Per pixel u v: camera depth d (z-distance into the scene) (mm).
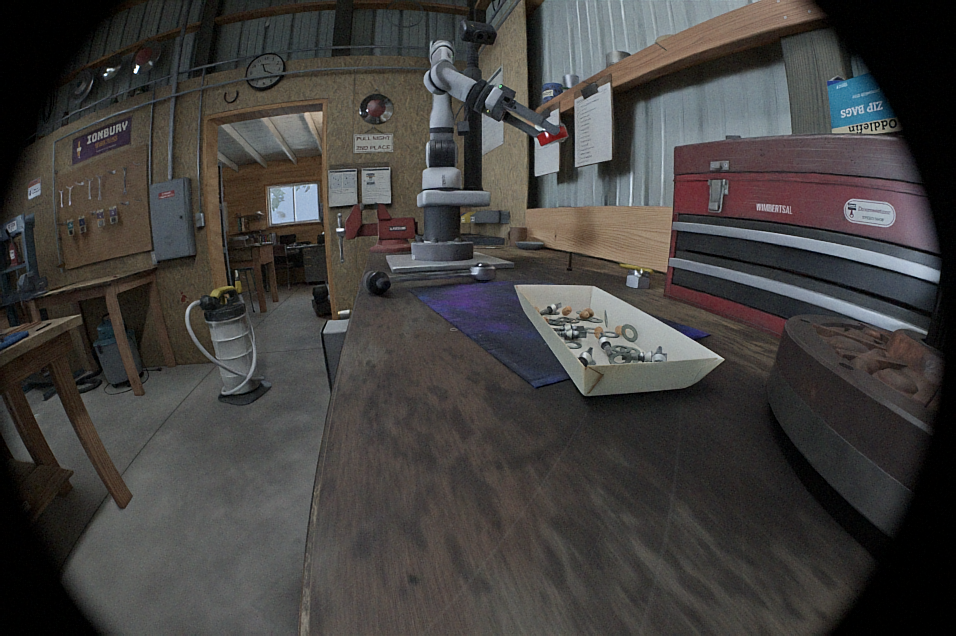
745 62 461
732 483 116
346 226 1190
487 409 196
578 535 105
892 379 70
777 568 67
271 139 4132
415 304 443
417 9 1886
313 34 1780
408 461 150
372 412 191
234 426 1517
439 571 93
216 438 1393
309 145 4694
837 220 206
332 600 78
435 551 101
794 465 114
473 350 287
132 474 993
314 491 126
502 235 1904
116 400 1545
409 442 164
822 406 95
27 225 1064
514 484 135
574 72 1173
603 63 980
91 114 1235
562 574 90
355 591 82
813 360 107
